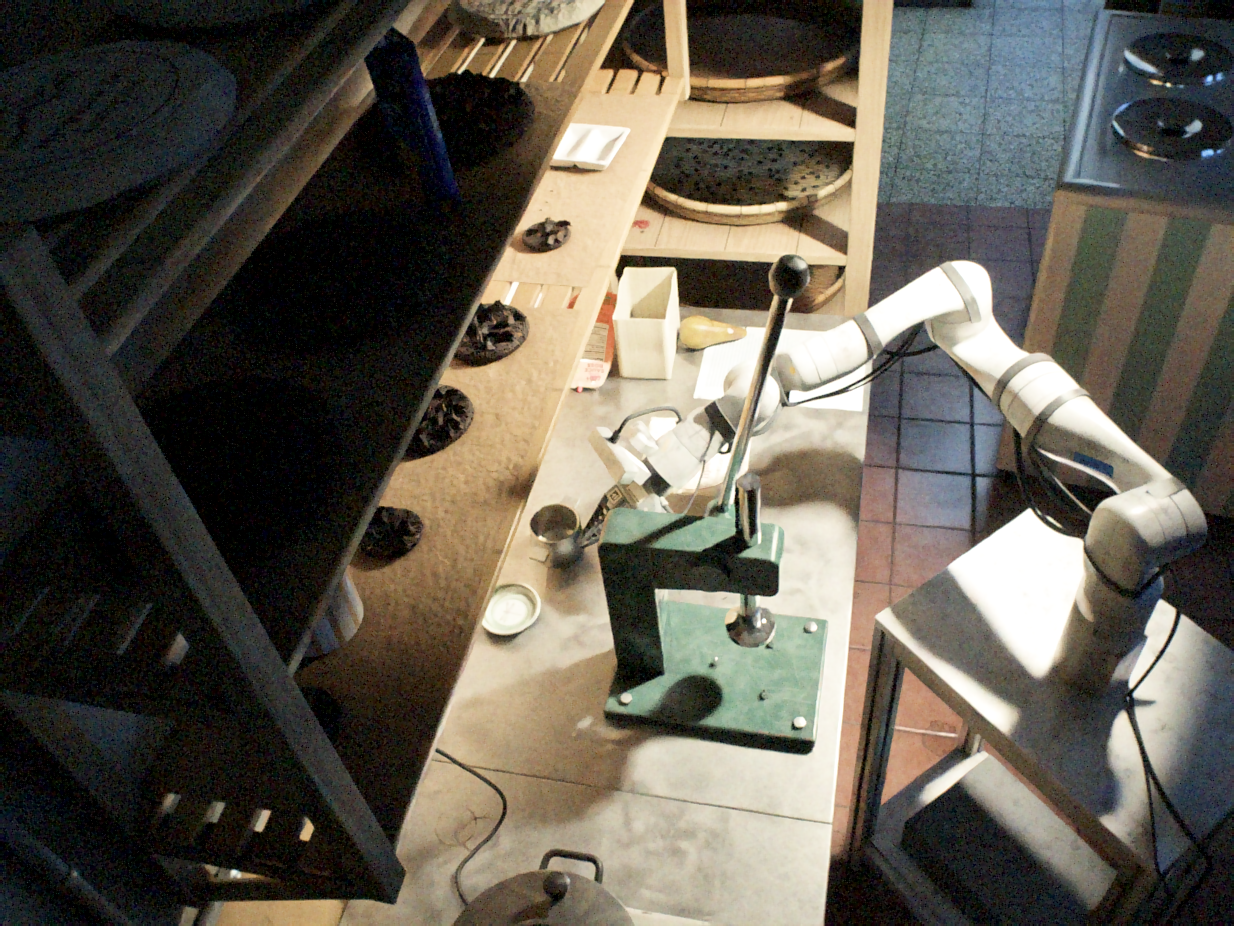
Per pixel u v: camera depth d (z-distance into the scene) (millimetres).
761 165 2213
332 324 822
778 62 1974
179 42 612
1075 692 1375
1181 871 1647
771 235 2037
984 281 1412
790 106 1861
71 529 715
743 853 1285
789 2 2157
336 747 861
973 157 3884
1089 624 1289
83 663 633
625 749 1401
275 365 822
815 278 2347
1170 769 1287
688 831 1312
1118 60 2449
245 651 568
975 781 1913
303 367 817
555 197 1433
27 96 572
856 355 1438
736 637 1353
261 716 605
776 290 1033
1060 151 3859
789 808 1320
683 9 1587
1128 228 2098
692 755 1385
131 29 688
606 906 1055
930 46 4558
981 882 1783
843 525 1637
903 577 2564
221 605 542
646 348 1872
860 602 2525
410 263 869
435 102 1067
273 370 818
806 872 1260
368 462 734
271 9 655
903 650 1471
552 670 1500
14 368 419
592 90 1650
